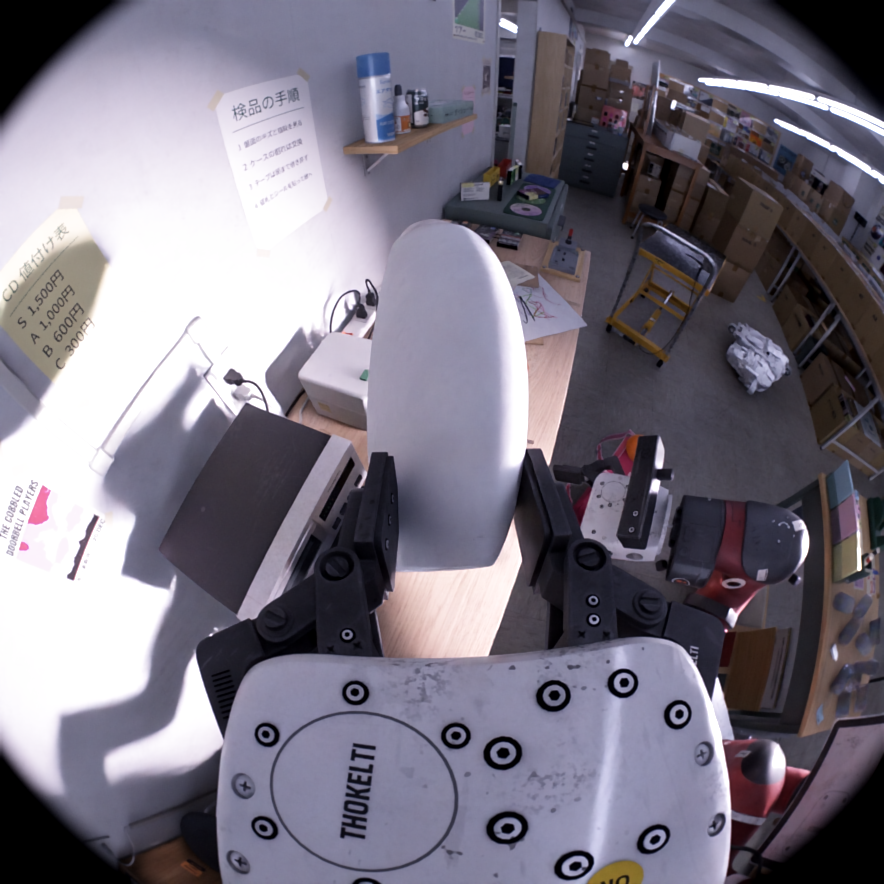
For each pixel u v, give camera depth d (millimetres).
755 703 664
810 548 624
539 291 903
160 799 321
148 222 275
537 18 1042
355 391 576
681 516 332
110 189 197
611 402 1754
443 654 478
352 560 86
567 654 57
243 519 395
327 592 76
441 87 725
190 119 238
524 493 113
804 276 2373
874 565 458
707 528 301
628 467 1126
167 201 285
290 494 414
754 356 1684
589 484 448
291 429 463
